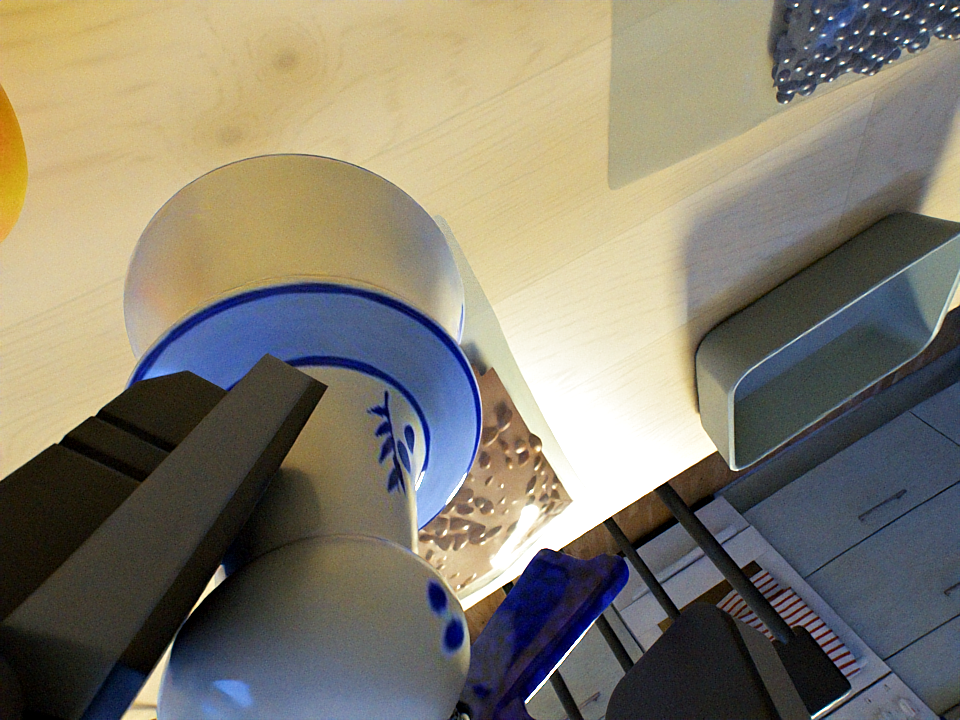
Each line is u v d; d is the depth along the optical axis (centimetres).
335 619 5.4
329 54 19.6
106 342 21.8
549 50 22.9
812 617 212.2
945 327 263.3
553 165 26.0
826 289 37.9
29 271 19.5
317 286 8.3
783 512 245.8
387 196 11.8
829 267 38.9
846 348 47.4
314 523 6.5
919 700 202.8
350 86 20.4
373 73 20.5
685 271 34.6
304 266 9.1
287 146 20.6
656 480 49.3
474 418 9.8
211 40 18.0
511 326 30.8
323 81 19.9
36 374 21.5
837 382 46.4
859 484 246.7
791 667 76.6
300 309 8.2
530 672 7.5
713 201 32.1
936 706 203.7
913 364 273.6
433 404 9.3
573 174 26.8
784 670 7.0
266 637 5.3
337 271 9.2
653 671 7.7
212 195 10.9
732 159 30.9
